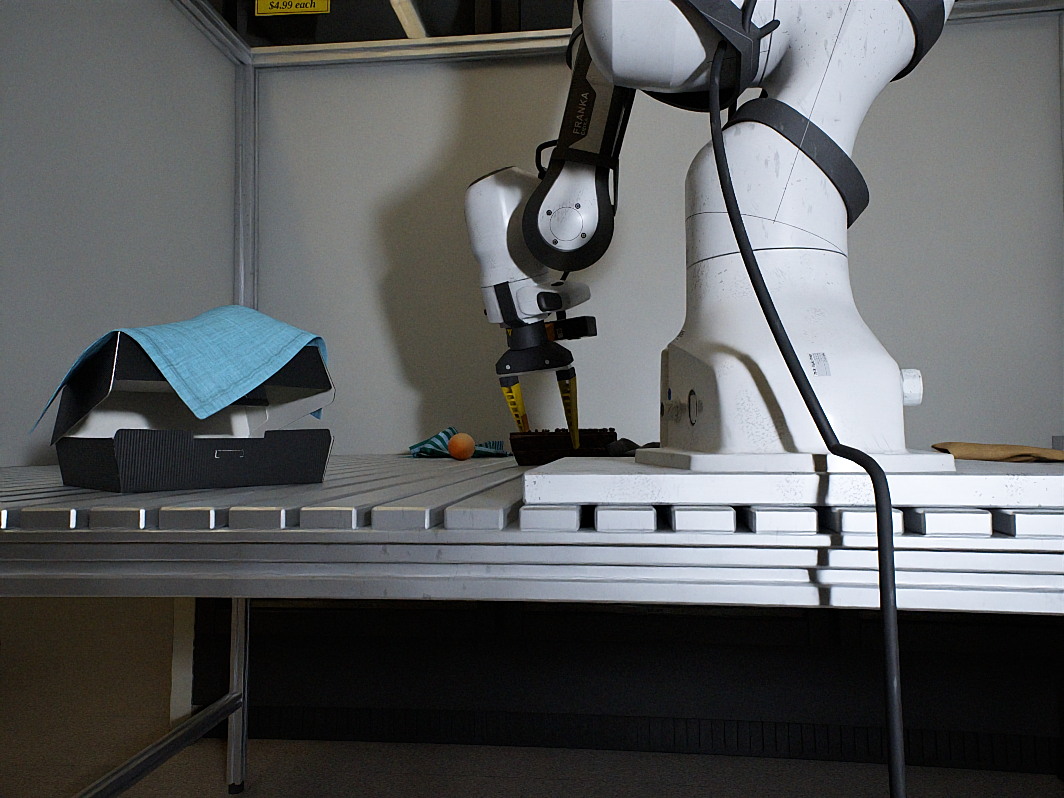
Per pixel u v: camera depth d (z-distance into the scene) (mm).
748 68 526
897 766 330
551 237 805
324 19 2338
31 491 558
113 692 2376
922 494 377
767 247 494
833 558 378
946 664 1767
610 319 1690
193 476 554
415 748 1907
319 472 623
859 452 358
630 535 380
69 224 1239
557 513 385
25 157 1154
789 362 391
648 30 526
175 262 1526
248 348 594
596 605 1976
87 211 1281
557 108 1731
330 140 1788
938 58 1643
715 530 376
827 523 385
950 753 1799
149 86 1457
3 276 1108
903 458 387
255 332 610
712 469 404
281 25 2373
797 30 512
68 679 2517
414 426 1726
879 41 506
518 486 556
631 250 1693
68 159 1241
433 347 1732
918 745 1811
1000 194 1613
